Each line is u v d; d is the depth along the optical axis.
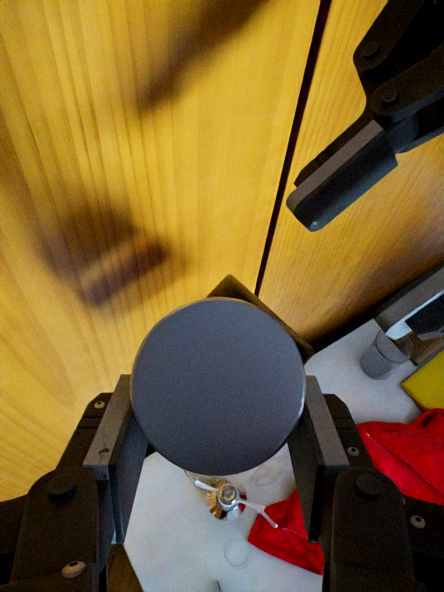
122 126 0.182
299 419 0.095
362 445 0.096
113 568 1.154
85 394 0.359
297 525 0.492
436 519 0.078
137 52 0.161
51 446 0.403
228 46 0.182
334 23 0.205
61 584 0.055
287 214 0.320
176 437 0.093
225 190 0.256
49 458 0.423
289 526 0.489
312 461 0.089
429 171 0.413
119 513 0.088
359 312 0.704
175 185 0.228
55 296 0.242
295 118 0.251
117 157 0.193
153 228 0.245
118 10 0.146
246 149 0.238
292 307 0.491
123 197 0.214
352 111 0.267
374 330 0.675
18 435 0.347
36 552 0.065
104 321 0.290
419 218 0.506
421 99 0.124
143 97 0.177
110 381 0.368
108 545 0.085
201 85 0.189
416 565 0.073
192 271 0.305
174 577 0.478
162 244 0.261
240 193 0.267
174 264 0.286
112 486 0.086
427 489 0.496
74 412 0.374
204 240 0.284
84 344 0.298
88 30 0.146
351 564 0.064
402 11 0.132
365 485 0.077
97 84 0.162
